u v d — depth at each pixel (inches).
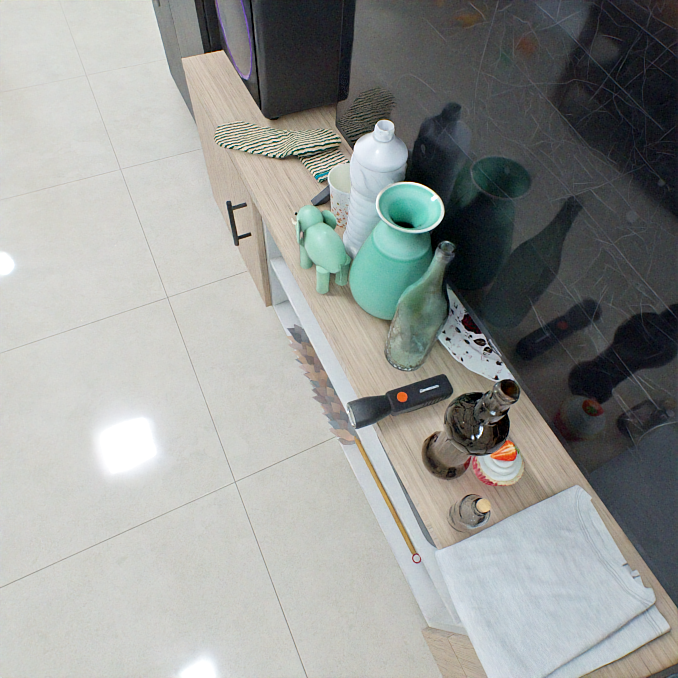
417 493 25.75
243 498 44.59
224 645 38.78
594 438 22.38
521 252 22.40
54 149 66.26
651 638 22.64
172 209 61.99
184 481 45.04
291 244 33.90
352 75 31.29
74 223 59.87
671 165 14.67
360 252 27.95
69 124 69.01
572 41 16.20
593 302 19.48
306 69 37.30
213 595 40.50
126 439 46.70
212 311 54.60
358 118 32.71
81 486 44.27
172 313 54.16
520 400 28.87
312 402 49.77
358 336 30.44
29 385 48.87
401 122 27.89
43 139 67.13
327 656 38.82
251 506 44.27
